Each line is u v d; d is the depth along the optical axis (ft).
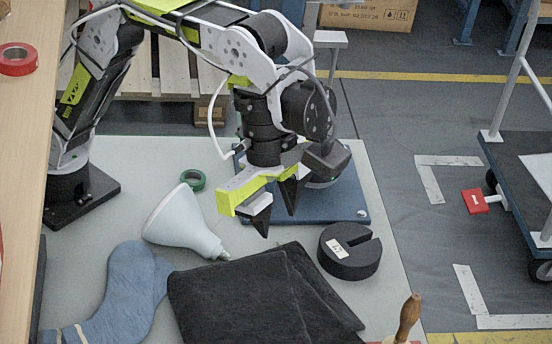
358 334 4.181
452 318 7.845
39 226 2.373
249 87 3.256
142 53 9.703
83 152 4.520
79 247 4.398
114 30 3.556
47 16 3.152
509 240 8.736
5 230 2.318
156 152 5.042
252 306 4.098
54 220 4.452
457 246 8.578
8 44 2.904
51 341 3.903
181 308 4.047
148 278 4.203
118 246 4.399
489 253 8.556
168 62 9.627
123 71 3.973
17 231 2.320
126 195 4.733
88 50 3.769
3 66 2.822
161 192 4.785
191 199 4.352
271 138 3.321
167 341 4.014
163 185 4.831
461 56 11.359
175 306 4.076
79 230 4.489
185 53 9.806
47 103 2.760
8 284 2.178
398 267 4.560
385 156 9.544
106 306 4.035
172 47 9.868
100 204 4.651
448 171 9.473
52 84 2.840
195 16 3.280
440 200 9.079
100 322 3.976
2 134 2.618
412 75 10.861
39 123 2.679
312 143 3.263
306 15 4.120
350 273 4.400
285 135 3.373
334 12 11.396
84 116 4.095
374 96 10.411
